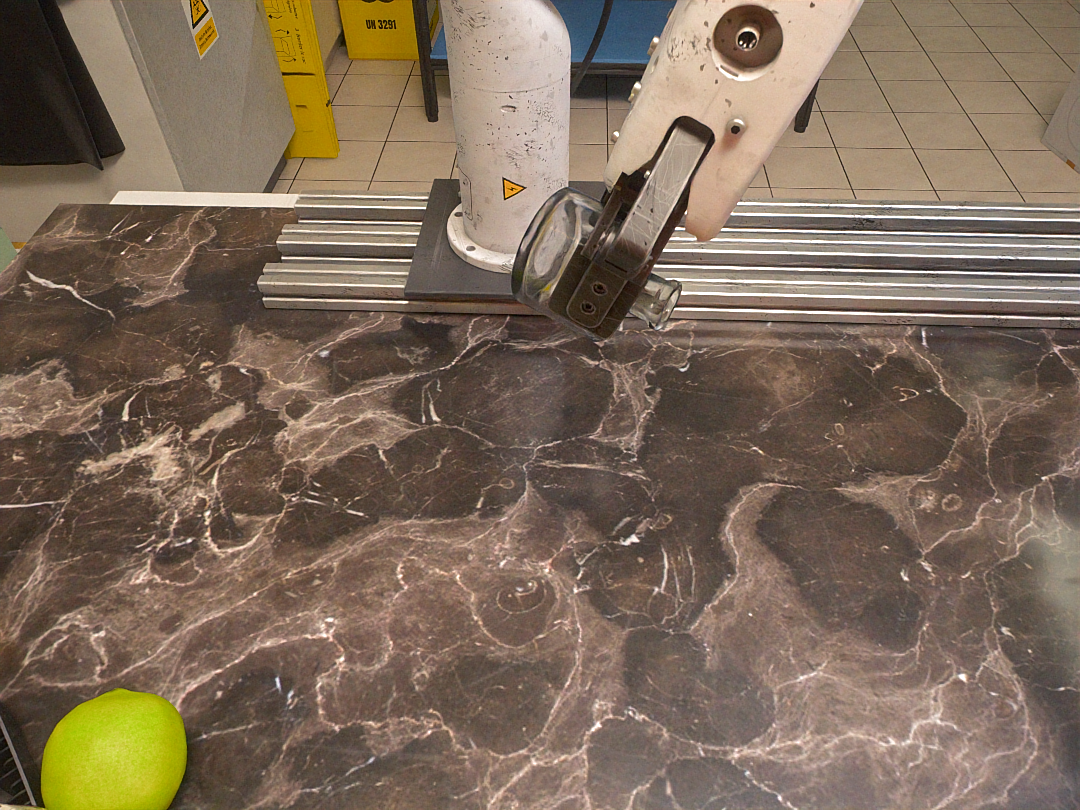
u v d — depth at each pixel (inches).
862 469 22.58
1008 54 117.63
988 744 17.32
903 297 25.95
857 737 17.46
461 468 22.80
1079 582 20.01
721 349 26.08
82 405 24.72
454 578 20.33
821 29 8.87
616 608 19.69
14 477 22.79
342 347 26.39
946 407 24.17
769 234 28.44
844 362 25.58
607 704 18.04
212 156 73.85
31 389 25.24
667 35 9.78
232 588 20.22
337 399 24.75
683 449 23.17
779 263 28.29
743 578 20.22
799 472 22.53
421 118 106.53
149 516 21.79
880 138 101.22
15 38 58.12
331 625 19.48
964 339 26.25
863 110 106.38
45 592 20.21
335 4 113.87
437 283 26.39
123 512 21.90
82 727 15.28
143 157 68.12
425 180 95.80
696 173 10.34
